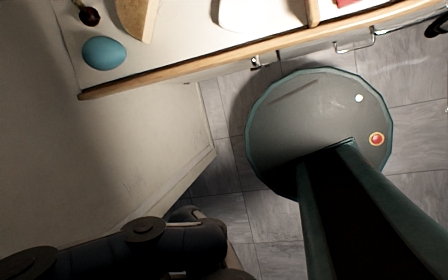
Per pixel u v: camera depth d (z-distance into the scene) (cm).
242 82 114.4
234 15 37.4
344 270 36.6
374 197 49.6
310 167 80.9
